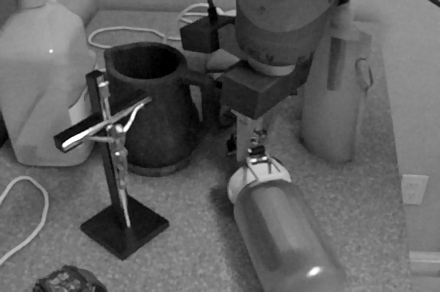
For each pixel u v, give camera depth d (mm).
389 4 1251
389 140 923
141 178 849
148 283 692
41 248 734
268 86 692
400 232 761
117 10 1308
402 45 1308
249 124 745
